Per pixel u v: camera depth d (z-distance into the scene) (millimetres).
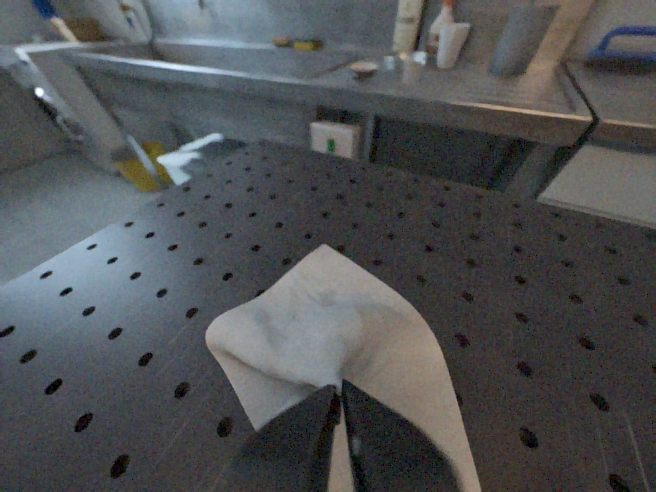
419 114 486
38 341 215
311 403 87
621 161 395
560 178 454
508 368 191
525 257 271
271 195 370
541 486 145
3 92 1855
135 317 229
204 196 373
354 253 281
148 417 173
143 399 181
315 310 204
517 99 458
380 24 823
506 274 255
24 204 1673
